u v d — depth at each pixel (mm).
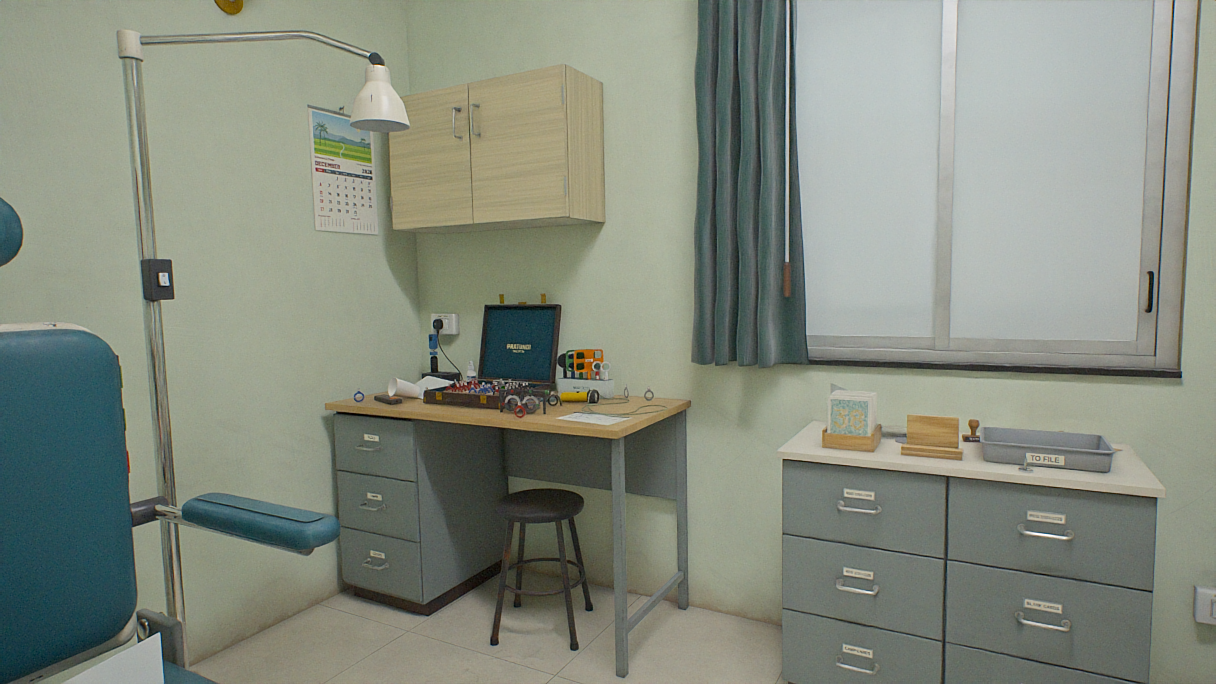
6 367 996
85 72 1890
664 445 2460
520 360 2676
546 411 2266
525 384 2618
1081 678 1558
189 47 2130
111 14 1942
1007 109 1945
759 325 2108
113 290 1961
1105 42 1827
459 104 2475
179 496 2135
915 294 2129
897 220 2136
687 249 2392
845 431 1840
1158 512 1821
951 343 2057
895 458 1733
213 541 2233
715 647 2219
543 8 2585
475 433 2656
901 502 1709
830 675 1834
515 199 2394
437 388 2535
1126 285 1850
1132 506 1485
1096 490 1503
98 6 1914
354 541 2557
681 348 2435
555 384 2708
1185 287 1754
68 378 1061
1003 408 1971
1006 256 1977
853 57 2156
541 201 2343
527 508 2245
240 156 2282
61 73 1841
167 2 2072
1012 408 1960
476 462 2666
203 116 2172
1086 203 1877
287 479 2464
